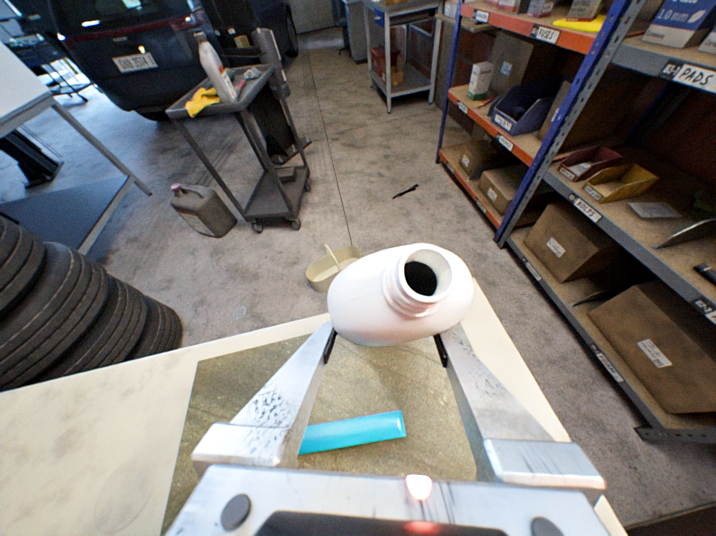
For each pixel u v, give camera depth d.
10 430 0.300
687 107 0.878
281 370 0.108
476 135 1.815
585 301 1.050
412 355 0.295
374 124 2.639
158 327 1.192
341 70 3.956
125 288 1.136
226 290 1.506
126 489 0.251
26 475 0.269
